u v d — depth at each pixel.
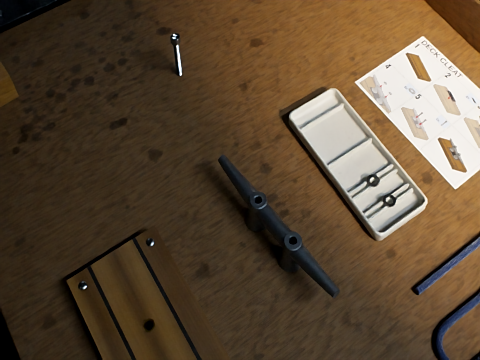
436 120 0.758
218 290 0.640
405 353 0.607
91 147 0.733
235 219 0.684
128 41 0.824
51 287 0.640
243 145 0.736
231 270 0.652
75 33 0.831
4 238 0.669
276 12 0.855
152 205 0.692
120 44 0.821
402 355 0.606
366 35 0.834
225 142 0.739
